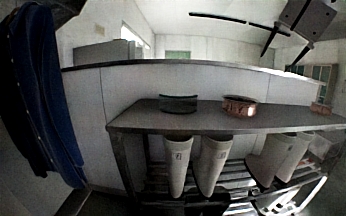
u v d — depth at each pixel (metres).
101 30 1.112
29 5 0.170
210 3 1.944
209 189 0.485
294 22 0.176
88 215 0.742
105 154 0.842
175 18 2.808
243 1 1.661
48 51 0.226
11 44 0.190
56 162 0.365
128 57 0.799
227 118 0.404
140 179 0.923
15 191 0.299
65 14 0.468
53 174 0.596
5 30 0.169
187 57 4.584
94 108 0.718
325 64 1.909
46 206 0.465
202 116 0.419
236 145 0.810
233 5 1.876
